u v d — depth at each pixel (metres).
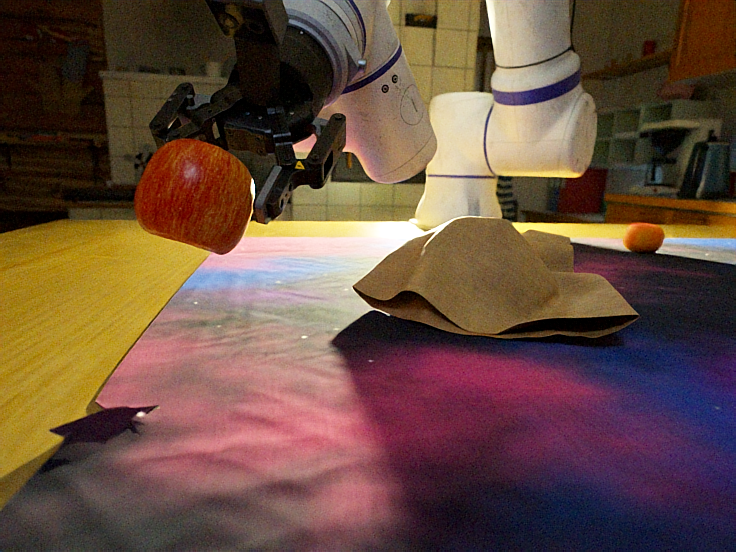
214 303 0.437
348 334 0.364
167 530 0.164
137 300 0.444
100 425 0.221
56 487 0.184
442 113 0.998
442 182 1.022
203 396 0.260
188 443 0.216
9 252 0.659
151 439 0.218
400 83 0.495
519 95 0.838
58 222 1.001
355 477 0.195
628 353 0.341
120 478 0.190
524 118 0.861
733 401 0.271
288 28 0.370
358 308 0.434
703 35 1.936
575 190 2.924
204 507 0.175
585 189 2.934
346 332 0.369
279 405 0.252
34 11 2.406
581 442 0.225
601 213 2.826
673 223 1.835
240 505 0.177
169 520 0.169
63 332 0.355
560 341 0.362
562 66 0.812
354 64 0.402
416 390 0.274
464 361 0.318
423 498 0.184
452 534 0.166
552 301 0.425
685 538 0.167
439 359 0.321
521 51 0.801
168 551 0.155
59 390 0.265
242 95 0.347
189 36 2.552
